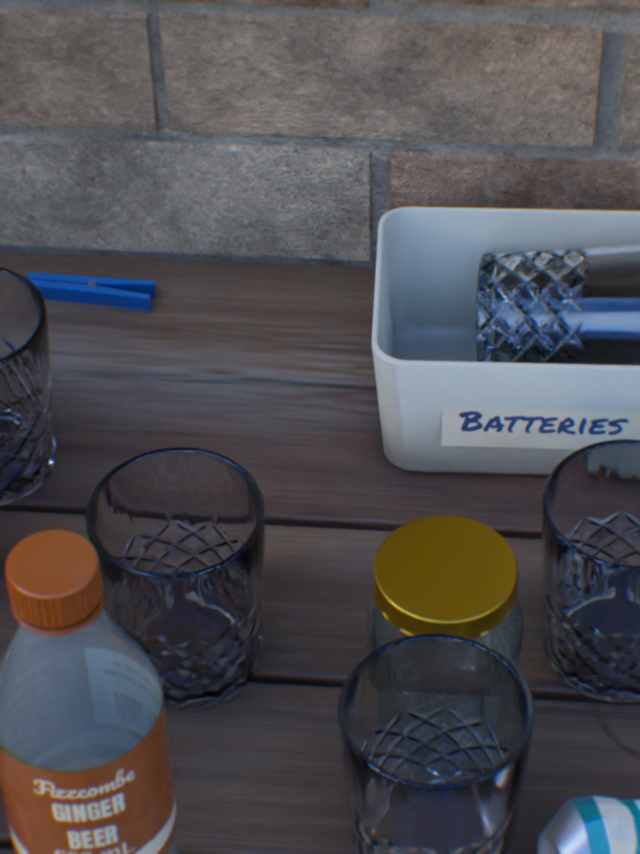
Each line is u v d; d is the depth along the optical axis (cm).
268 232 121.2
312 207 119.6
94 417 113.4
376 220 120.3
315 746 97.9
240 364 116.1
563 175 116.5
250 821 95.1
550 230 112.2
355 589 104.5
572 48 110.6
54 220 122.0
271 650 101.9
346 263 122.8
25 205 121.4
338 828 94.7
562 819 88.2
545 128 114.3
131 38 112.7
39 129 118.0
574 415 105.5
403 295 115.3
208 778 96.8
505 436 106.7
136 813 82.2
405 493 109.0
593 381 103.7
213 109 115.4
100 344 117.5
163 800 83.7
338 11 110.9
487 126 114.6
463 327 116.5
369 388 115.1
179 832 94.7
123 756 79.5
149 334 118.0
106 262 122.4
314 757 97.5
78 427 112.9
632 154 115.5
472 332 116.6
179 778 96.8
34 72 114.8
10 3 112.4
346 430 112.3
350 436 112.0
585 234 112.2
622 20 109.7
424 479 109.7
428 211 111.8
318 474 110.1
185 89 114.7
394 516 107.9
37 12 112.3
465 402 105.3
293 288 120.4
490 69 112.0
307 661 101.4
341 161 117.2
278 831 94.7
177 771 97.1
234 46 112.5
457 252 113.4
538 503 108.4
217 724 98.9
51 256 122.8
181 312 119.2
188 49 112.9
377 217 120.2
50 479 110.2
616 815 87.6
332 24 110.9
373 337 104.9
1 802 96.1
